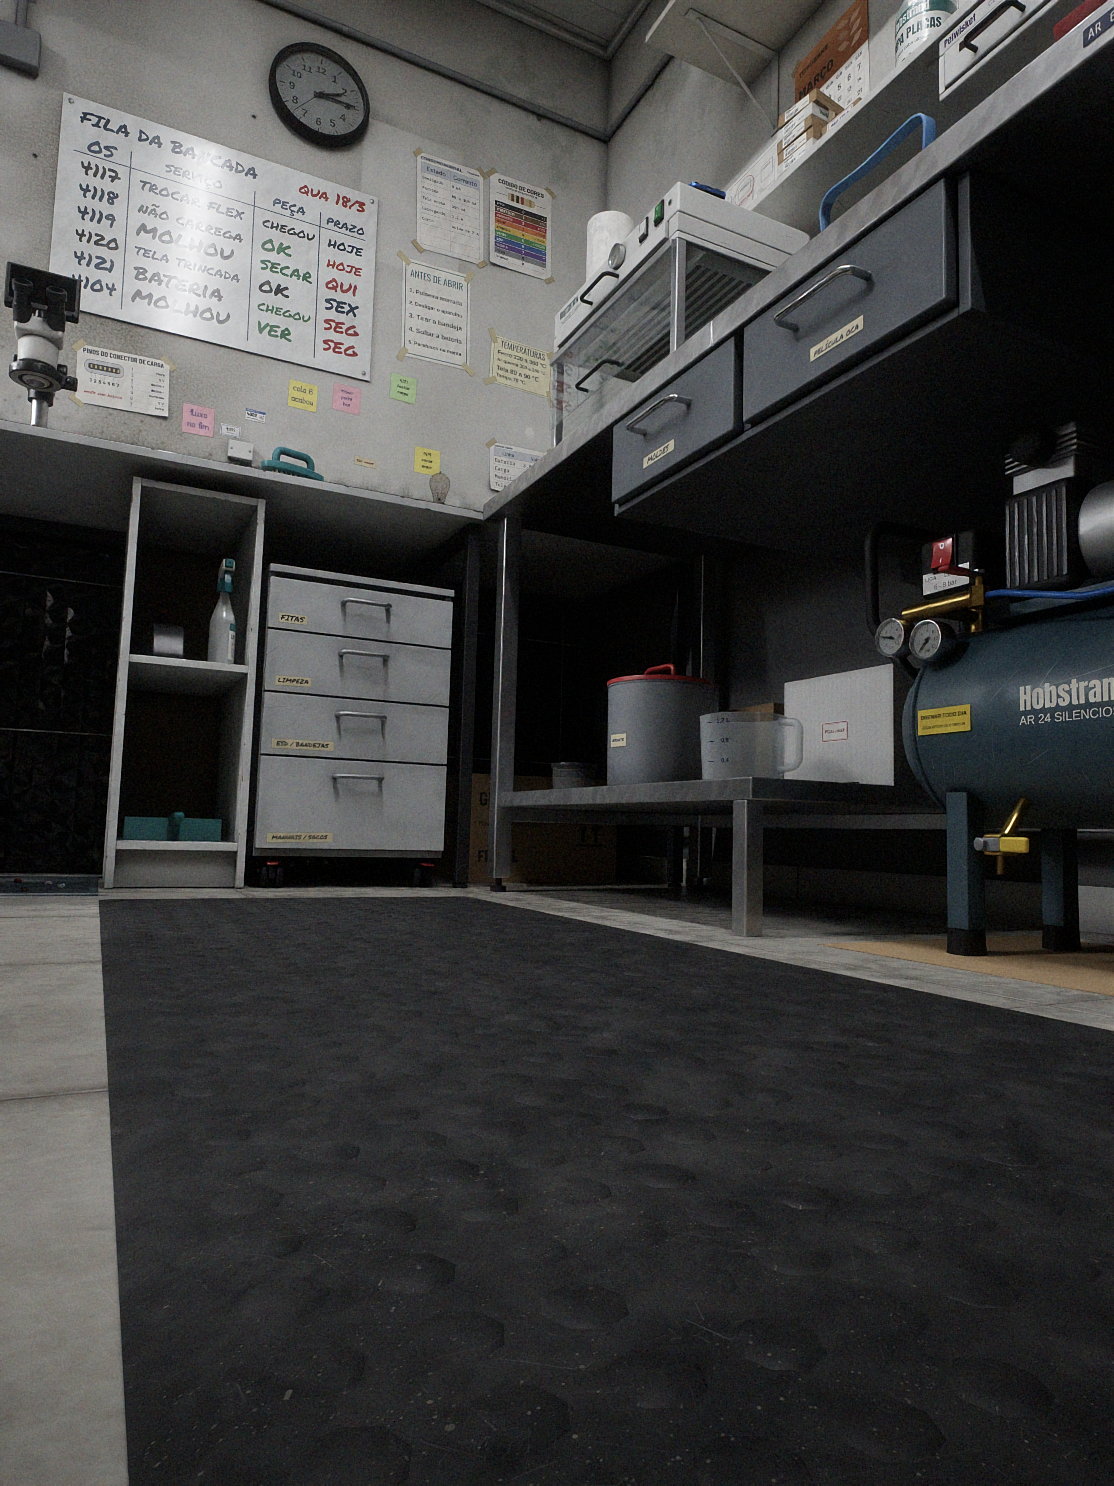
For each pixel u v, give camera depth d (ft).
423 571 7.939
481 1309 0.809
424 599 6.716
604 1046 1.815
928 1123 1.367
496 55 9.447
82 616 7.364
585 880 7.844
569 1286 0.848
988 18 4.404
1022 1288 0.873
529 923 4.176
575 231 9.734
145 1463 0.615
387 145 8.840
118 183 7.707
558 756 9.200
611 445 5.338
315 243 8.434
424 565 7.849
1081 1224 1.024
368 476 8.533
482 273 9.206
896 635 3.790
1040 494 3.474
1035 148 2.971
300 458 6.617
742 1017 2.143
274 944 3.213
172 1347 0.744
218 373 7.988
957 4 5.764
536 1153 1.196
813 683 5.097
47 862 7.140
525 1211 1.019
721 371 4.166
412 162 8.945
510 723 6.498
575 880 7.812
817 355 3.590
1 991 2.273
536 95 9.630
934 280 3.092
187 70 8.043
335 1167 1.135
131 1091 1.445
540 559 7.832
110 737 7.397
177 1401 0.676
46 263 7.440
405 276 8.829
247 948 3.092
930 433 3.948
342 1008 2.109
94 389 7.529
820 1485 0.600
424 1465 0.609
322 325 8.411
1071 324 3.252
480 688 8.867
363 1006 2.152
